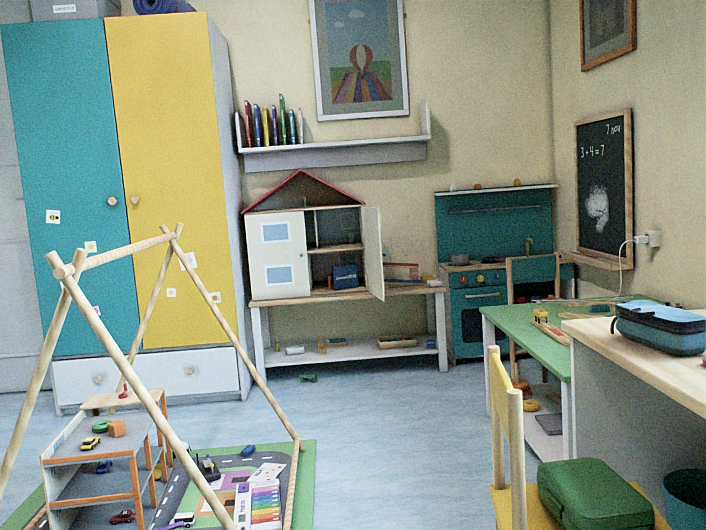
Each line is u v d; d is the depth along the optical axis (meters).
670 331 1.187
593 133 2.848
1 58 3.121
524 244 3.475
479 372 3.125
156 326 2.871
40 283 2.823
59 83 2.715
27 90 2.714
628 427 1.557
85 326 2.857
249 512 1.854
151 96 2.739
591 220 2.943
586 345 1.525
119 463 2.023
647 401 1.550
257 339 3.113
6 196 3.211
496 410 1.237
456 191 3.421
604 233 2.814
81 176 2.770
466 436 2.376
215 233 2.828
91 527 1.886
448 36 3.338
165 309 2.862
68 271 1.296
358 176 3.412
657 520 1.113
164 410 2.232
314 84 3.340
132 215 2.801
